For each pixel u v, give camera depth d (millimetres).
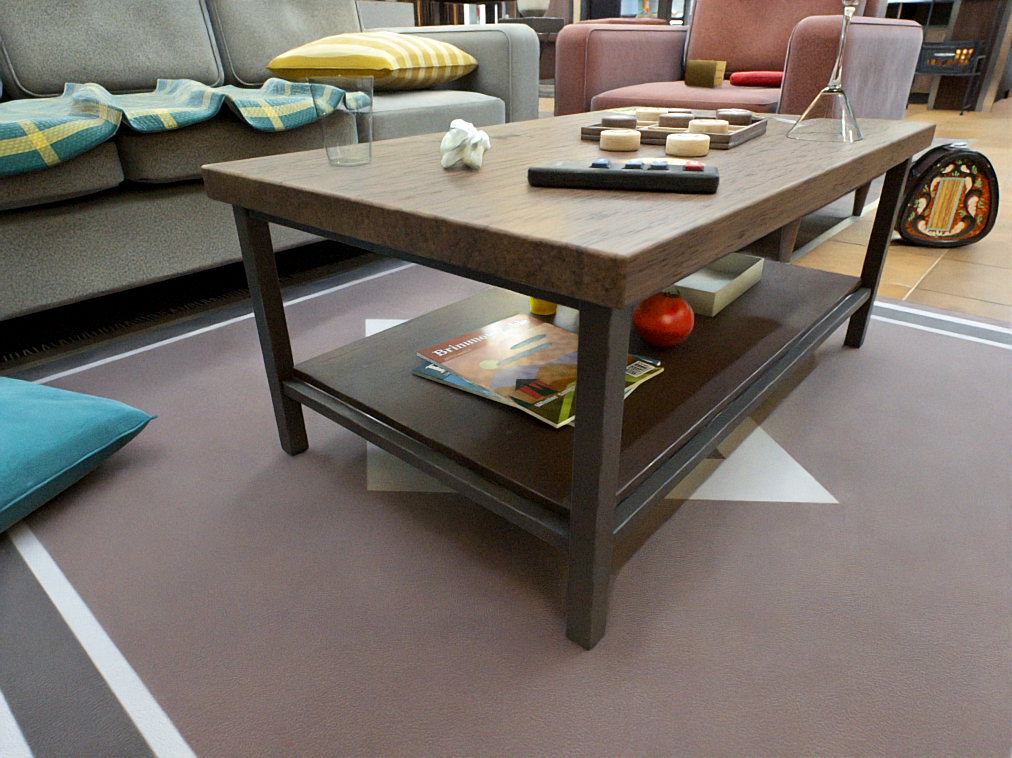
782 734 561
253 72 1822
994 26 5128
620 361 507
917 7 6353
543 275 478
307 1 1914
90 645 652
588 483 554
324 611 688
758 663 625
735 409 815
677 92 1768
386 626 670
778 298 1123
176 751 553
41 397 870
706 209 542
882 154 869
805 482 881
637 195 595
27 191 1039
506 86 1832
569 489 648
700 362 902
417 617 680
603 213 533
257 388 1141
